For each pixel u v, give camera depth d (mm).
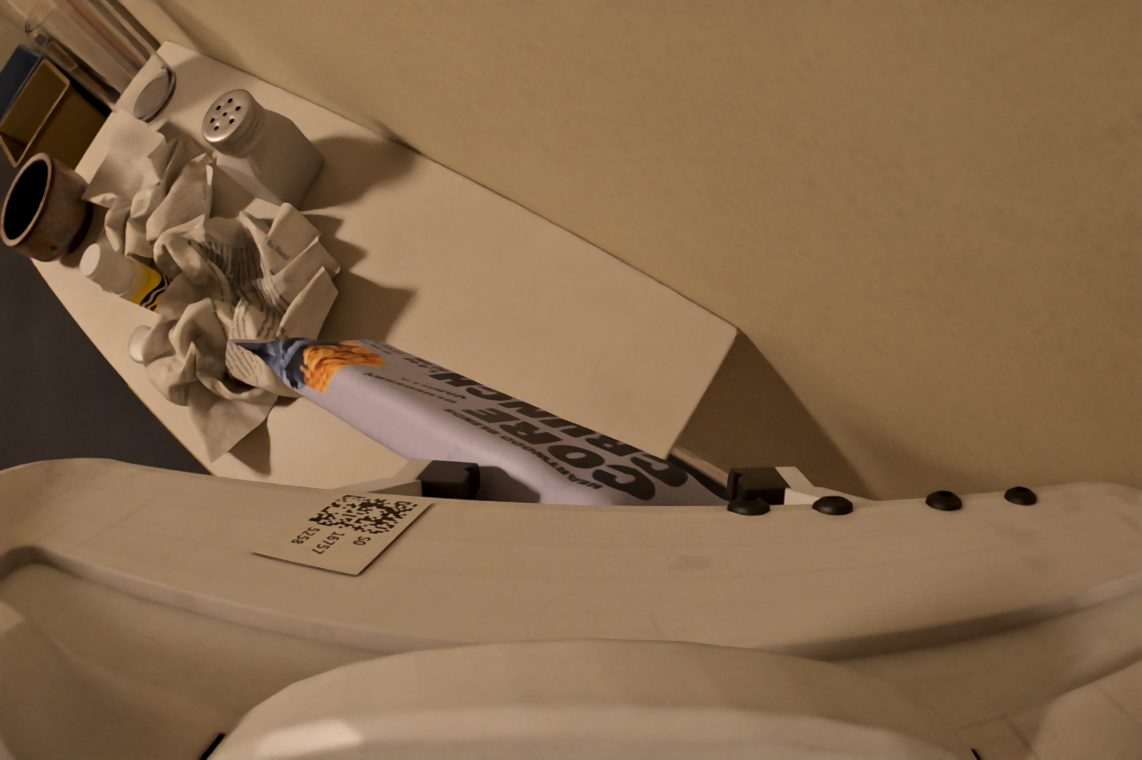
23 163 1304
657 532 75
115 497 73
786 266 260
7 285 1513
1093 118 89
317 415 383
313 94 414
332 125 425
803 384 392
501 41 219
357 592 58
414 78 296
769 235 245
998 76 102
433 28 235
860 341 279
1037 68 91
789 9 128
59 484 73
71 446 1360
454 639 52
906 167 153
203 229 364
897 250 193
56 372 1412
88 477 79
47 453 1367
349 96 377
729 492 133
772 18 135
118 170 429
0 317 1491
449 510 81
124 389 1371
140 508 71
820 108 156
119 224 395
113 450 1342
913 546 67
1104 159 95
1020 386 208
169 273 380
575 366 374
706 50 162
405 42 260
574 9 177
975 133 123
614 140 248
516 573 65
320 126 426
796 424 495
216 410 374
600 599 59
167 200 388
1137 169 88
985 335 198
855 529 73
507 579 63
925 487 422
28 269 1507
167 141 444
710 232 276
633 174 268
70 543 57
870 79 133
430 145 386
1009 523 69
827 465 562
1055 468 242
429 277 393
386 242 401
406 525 75
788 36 137
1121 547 55
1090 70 80
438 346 384
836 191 188
